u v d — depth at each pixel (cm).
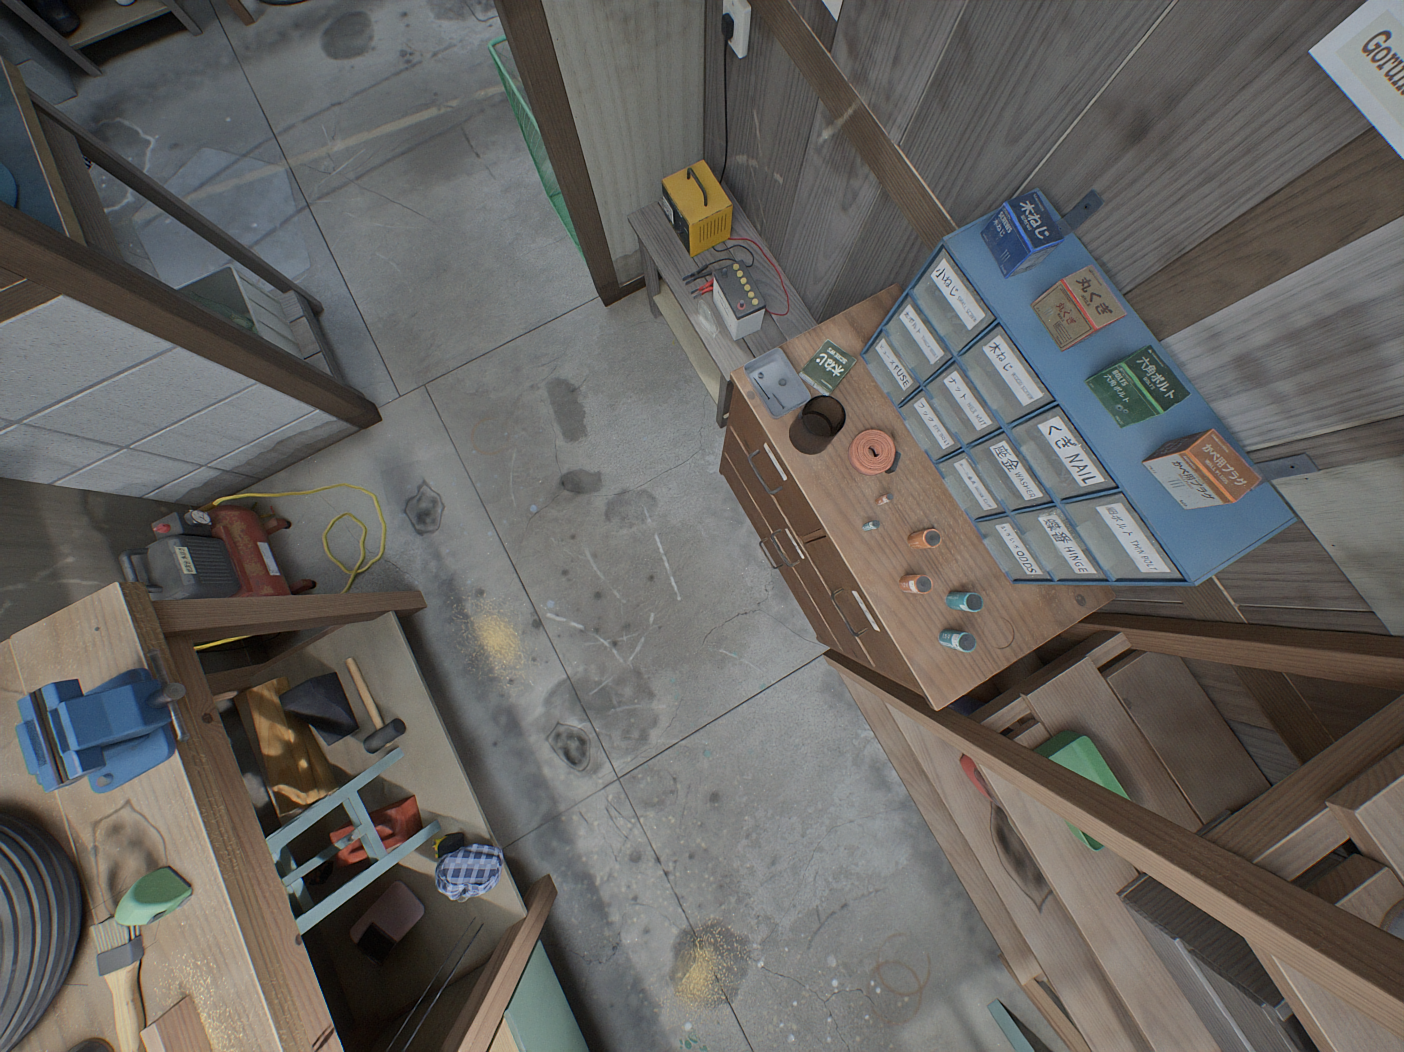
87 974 66.1
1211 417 53.4
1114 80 47.4
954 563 80.4
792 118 93.7
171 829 69.3
